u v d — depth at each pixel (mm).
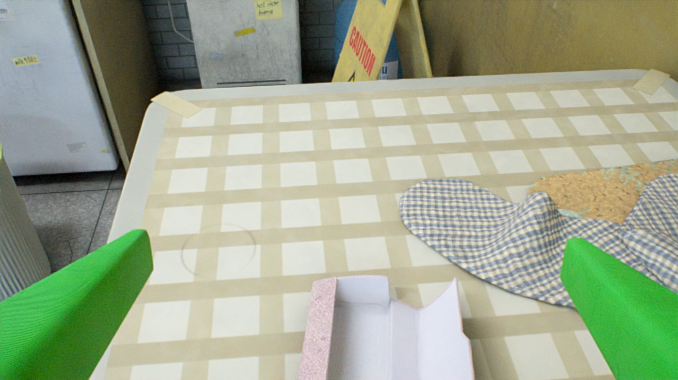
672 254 401
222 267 433
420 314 397
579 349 377
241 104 606
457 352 338
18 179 1644
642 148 545
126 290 115
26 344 85
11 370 79
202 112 595
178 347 380
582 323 393
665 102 608
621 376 97
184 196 495
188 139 559
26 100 1433
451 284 378
